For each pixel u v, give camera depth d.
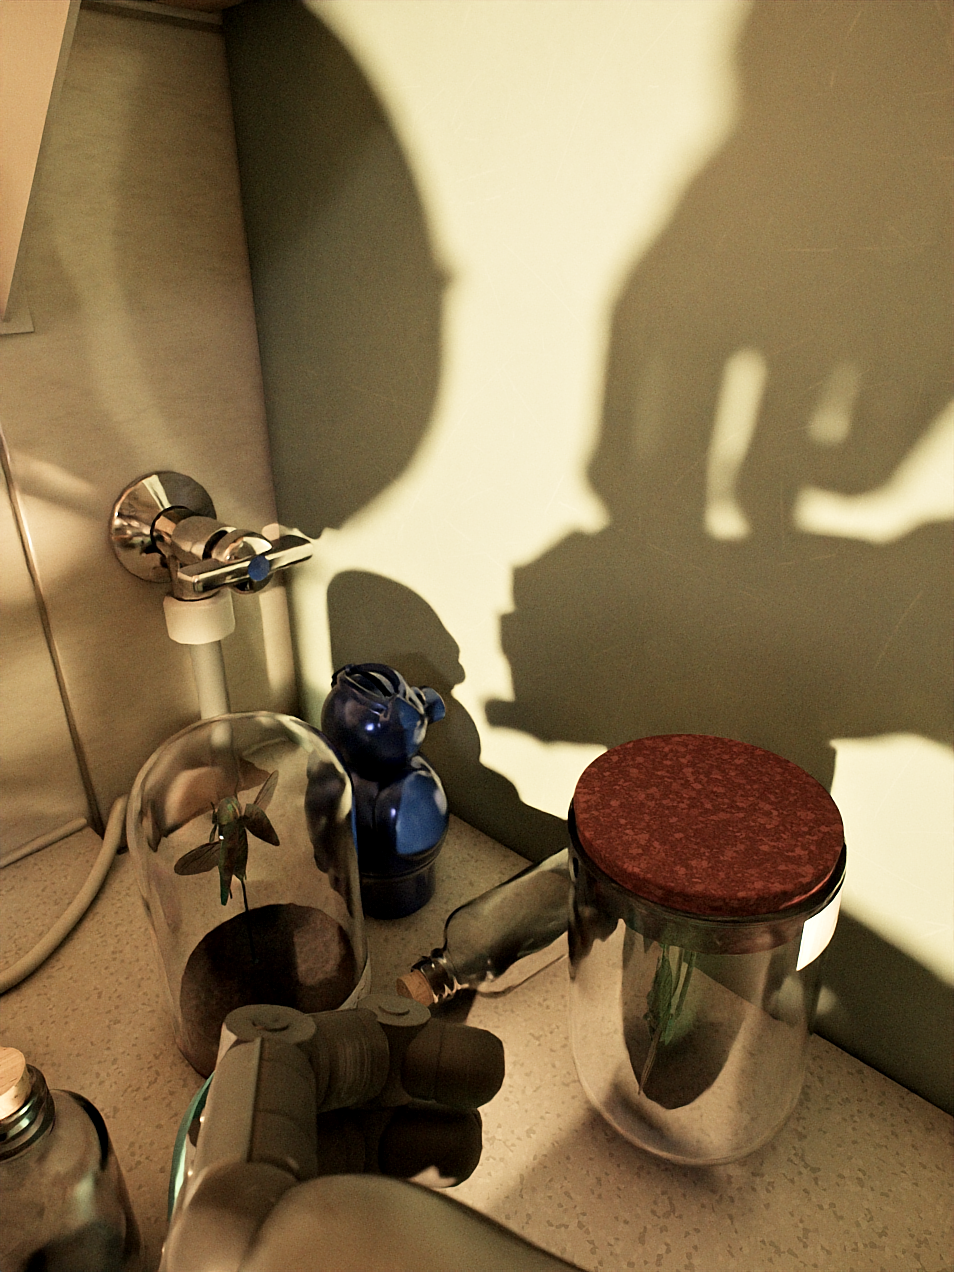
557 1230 0.257
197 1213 0.097
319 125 0.345
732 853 0.220
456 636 0.394
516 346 0.312
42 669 0.398
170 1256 0.097
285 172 0.369
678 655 0.307
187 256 0.390
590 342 0.289
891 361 0.225
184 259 0.389
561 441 0.312
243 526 0.459
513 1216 0.261
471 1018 0.327
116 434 0.390
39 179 0.278
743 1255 0.250
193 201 0.384
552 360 0.303
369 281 0.355
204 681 0.435
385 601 0.424
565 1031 0.321
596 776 0.255
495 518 0.350
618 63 0.250
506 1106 0.294
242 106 0.375
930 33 0.196
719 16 0.227
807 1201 0.264
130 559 0.408
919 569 0.238
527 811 0.400
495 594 0.365
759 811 0.234
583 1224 0.258
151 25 0.348
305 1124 0.119
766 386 0.251
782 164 0.228
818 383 0.240
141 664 0.437
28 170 0.277
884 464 0.235
